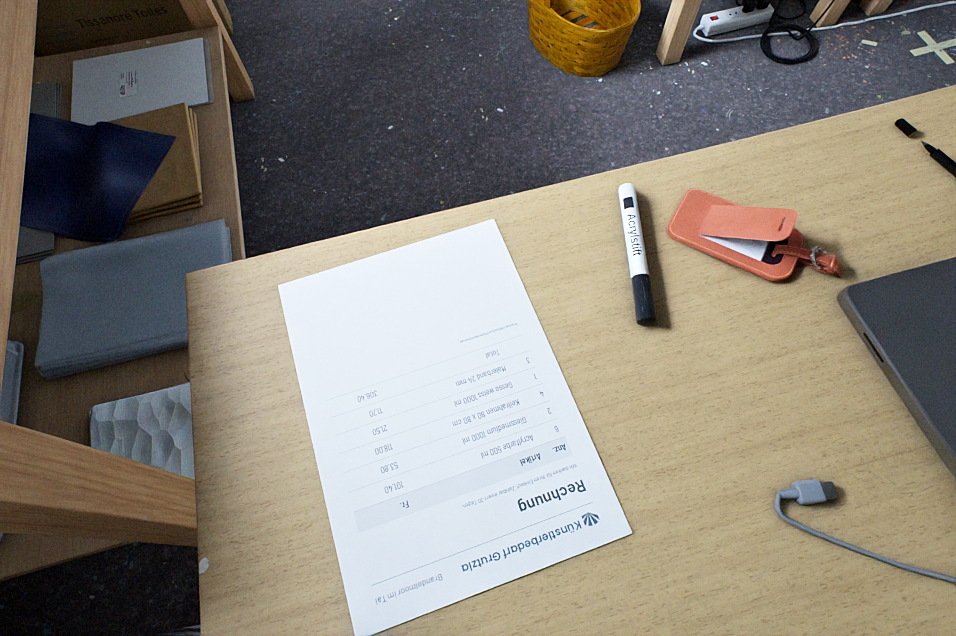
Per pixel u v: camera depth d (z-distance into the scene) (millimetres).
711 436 427
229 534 407
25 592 1074
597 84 1610
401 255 506
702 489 410
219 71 1337
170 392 965
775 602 377
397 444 431
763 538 394
